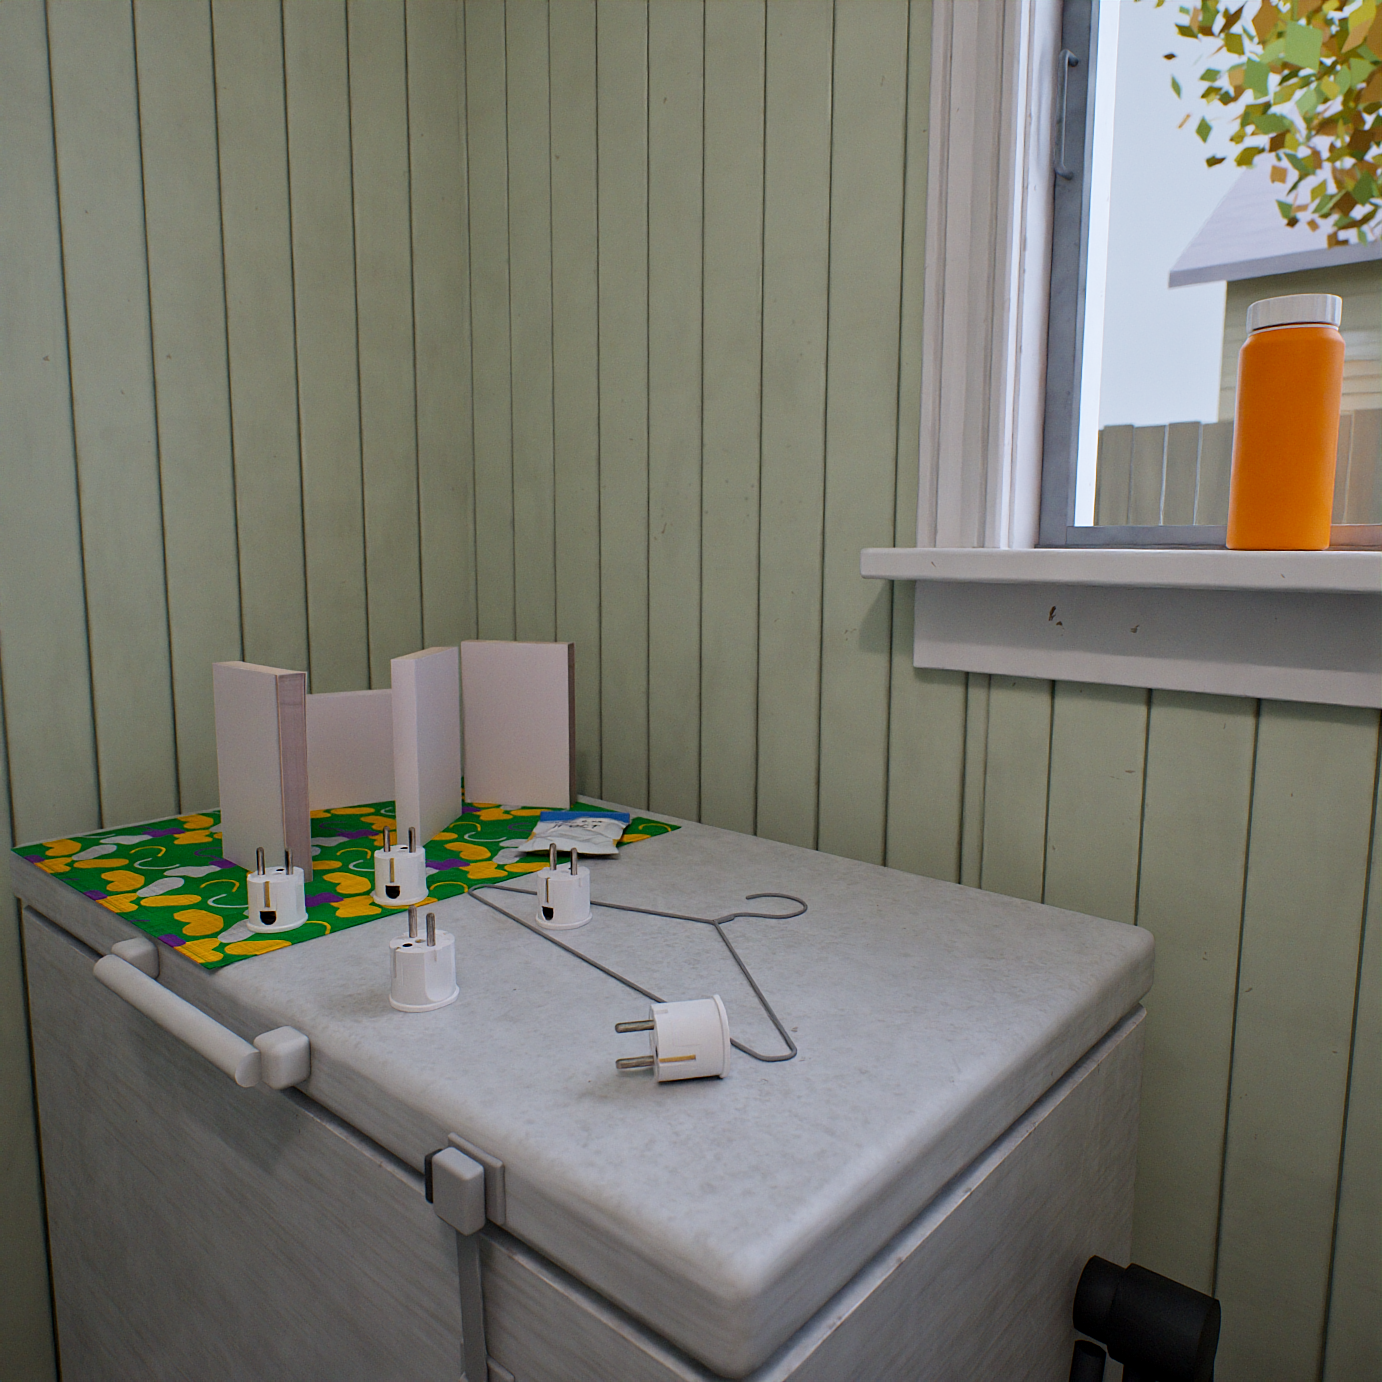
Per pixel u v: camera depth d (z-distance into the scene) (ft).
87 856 3.283
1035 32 3.065
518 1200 1.728
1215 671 2.850
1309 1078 2.845
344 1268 2.180
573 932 2.683
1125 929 2.722
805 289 3.671
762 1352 1.469
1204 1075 3.029
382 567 4.726
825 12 3.515
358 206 4.484
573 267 4.417
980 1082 1.977
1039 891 3.313
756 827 4.062
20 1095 3.790
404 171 4.634
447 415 4.916
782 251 3.719
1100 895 3.183
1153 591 2.937
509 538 4.863
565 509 4.591
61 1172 3.408
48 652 3.734
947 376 3.282
